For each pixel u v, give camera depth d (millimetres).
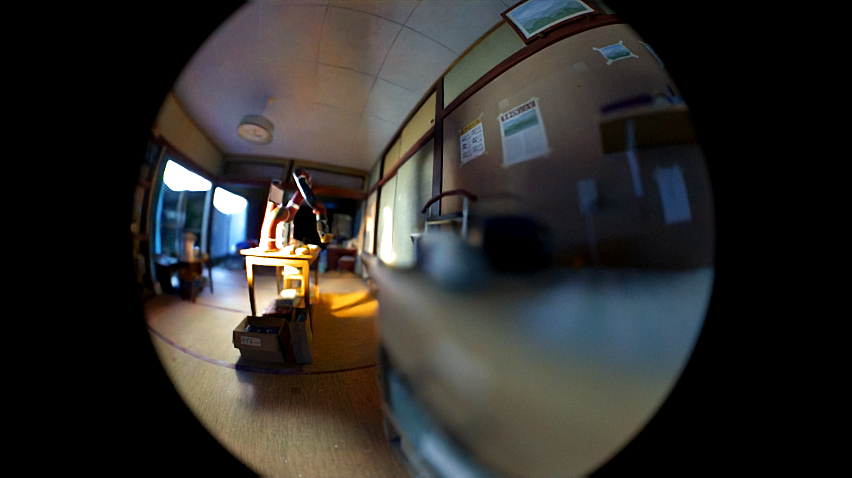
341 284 2648
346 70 992
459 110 920
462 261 188
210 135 1000
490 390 88
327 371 708
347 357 891
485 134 736
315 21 399
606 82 201
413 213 1406
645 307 52
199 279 806
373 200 2871
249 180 2076
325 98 1300
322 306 1641
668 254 125
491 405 82
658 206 158
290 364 652
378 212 2580
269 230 990
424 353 170
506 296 166
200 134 779
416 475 162
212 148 1230
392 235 1831
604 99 238
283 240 1296
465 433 91
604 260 308
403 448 269
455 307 137
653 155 145
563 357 53
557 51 310
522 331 88
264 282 1921
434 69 1052
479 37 668
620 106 146
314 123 1693
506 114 615
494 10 398
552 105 420
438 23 590
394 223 1803
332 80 1076
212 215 1645
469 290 188
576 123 357
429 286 207
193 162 829
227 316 769
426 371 159
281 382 484
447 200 988
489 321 108
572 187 403
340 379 673
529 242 282
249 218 3212
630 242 241
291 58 662
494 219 325
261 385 388
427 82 1212
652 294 63
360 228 3950
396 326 247
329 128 1858
